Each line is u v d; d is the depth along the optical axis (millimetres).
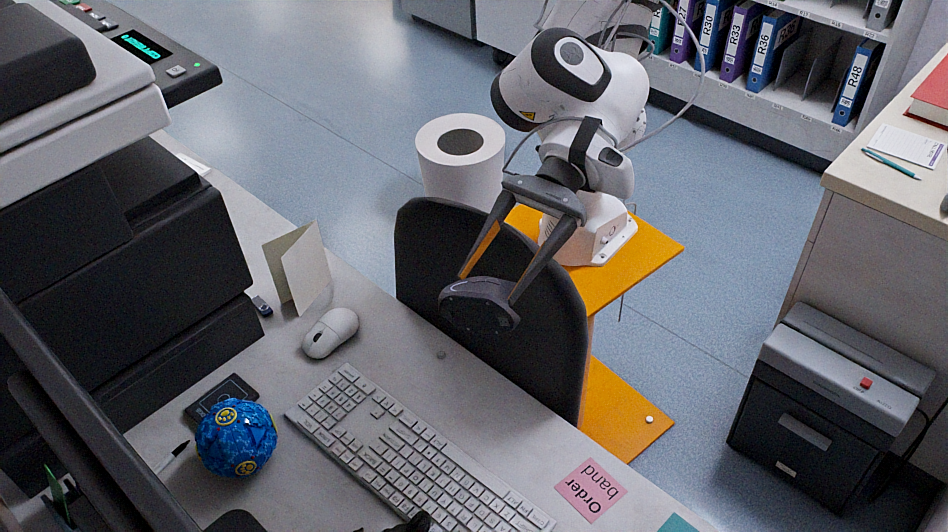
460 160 2362
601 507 1046
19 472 1046
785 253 2476
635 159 2869
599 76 931
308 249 1287
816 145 2666
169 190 1069
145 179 1081
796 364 1629
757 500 1856
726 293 2357
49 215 911
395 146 2985
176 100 988
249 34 3716
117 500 641
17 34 861
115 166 1107
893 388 1564
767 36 2578
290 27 3752
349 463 1092
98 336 1050
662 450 1967
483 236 920
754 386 1762
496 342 1261
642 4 1228
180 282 1114
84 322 1022
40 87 841
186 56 1031
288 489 1084
